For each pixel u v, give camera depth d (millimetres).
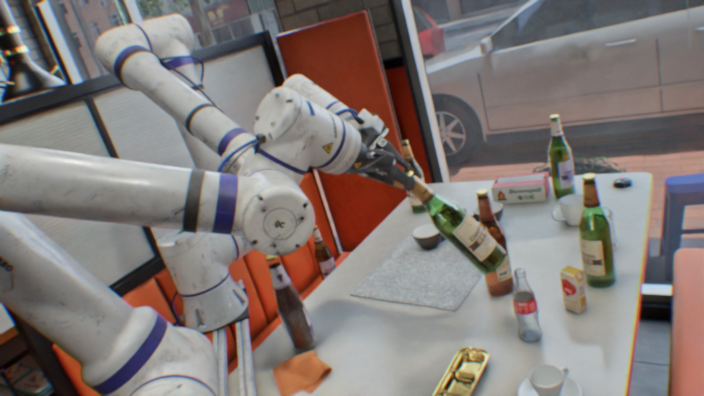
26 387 2351
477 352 1124
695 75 3441
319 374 1197
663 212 2408
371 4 2183
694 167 3368
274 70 2252
